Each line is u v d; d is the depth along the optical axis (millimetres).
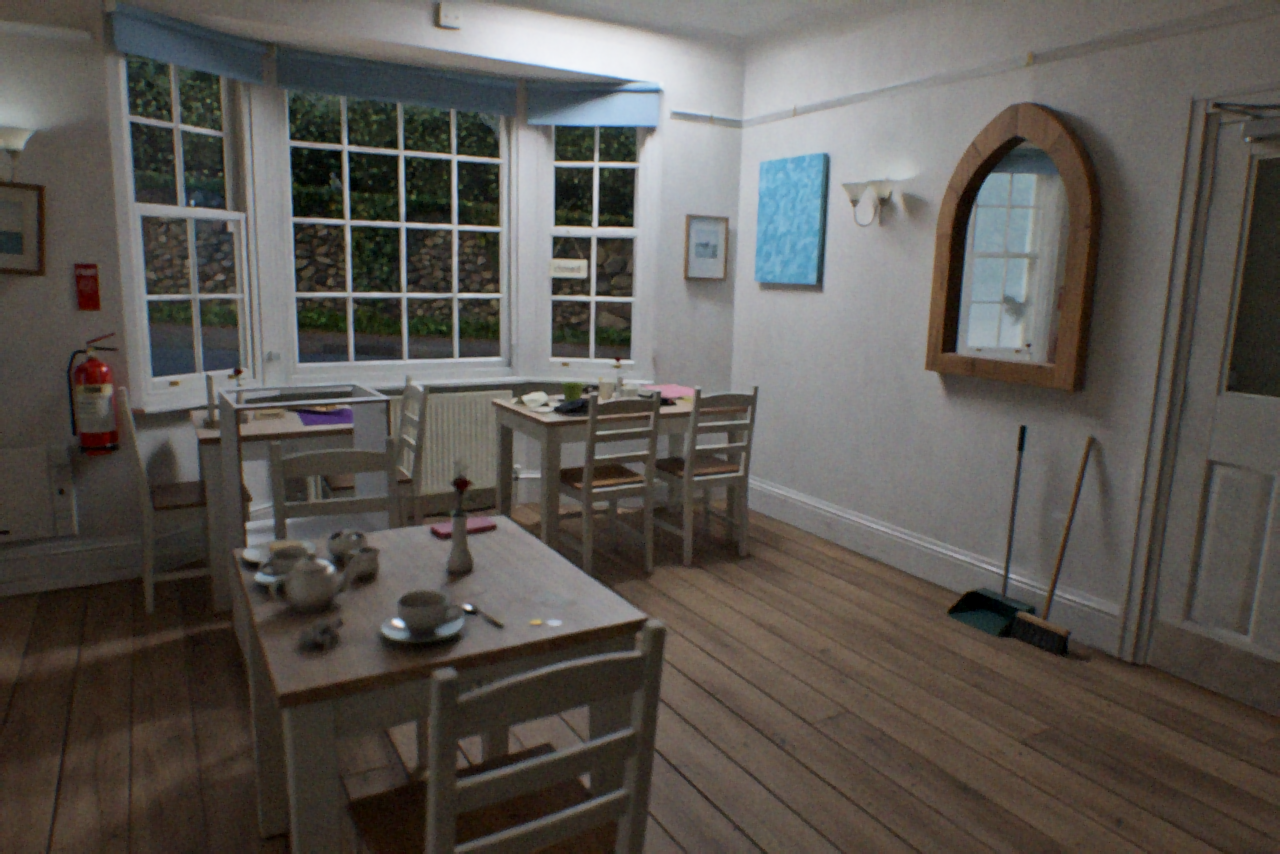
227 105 4072
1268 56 2688
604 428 4049
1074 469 3380
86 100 3435
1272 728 2742
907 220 4036
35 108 3354
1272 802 2343
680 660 3155
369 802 1543
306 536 3163
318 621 1541
